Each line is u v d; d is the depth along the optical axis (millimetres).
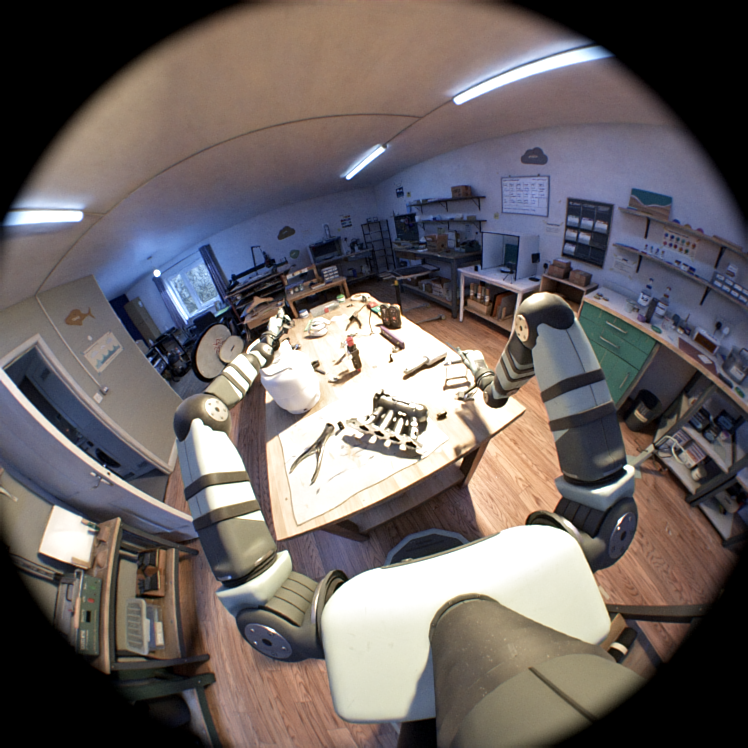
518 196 1473
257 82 281
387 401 670
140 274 2343
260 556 168
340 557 1024
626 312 825
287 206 3455
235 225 3227
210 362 2123
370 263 4993
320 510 511
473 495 1159
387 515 982
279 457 668
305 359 743
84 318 863
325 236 4208
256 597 128
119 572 493
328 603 133
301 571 969
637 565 397
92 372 946
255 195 2064
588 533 128
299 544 1107
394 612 116
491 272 1999
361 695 56
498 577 119
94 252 681
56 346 539
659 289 675
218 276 3647
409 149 1692
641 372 796
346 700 52
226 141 641
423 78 431
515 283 1677
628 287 945
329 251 4312
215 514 165
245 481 231
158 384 1949
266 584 145
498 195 1677
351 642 97
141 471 1659
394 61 302
